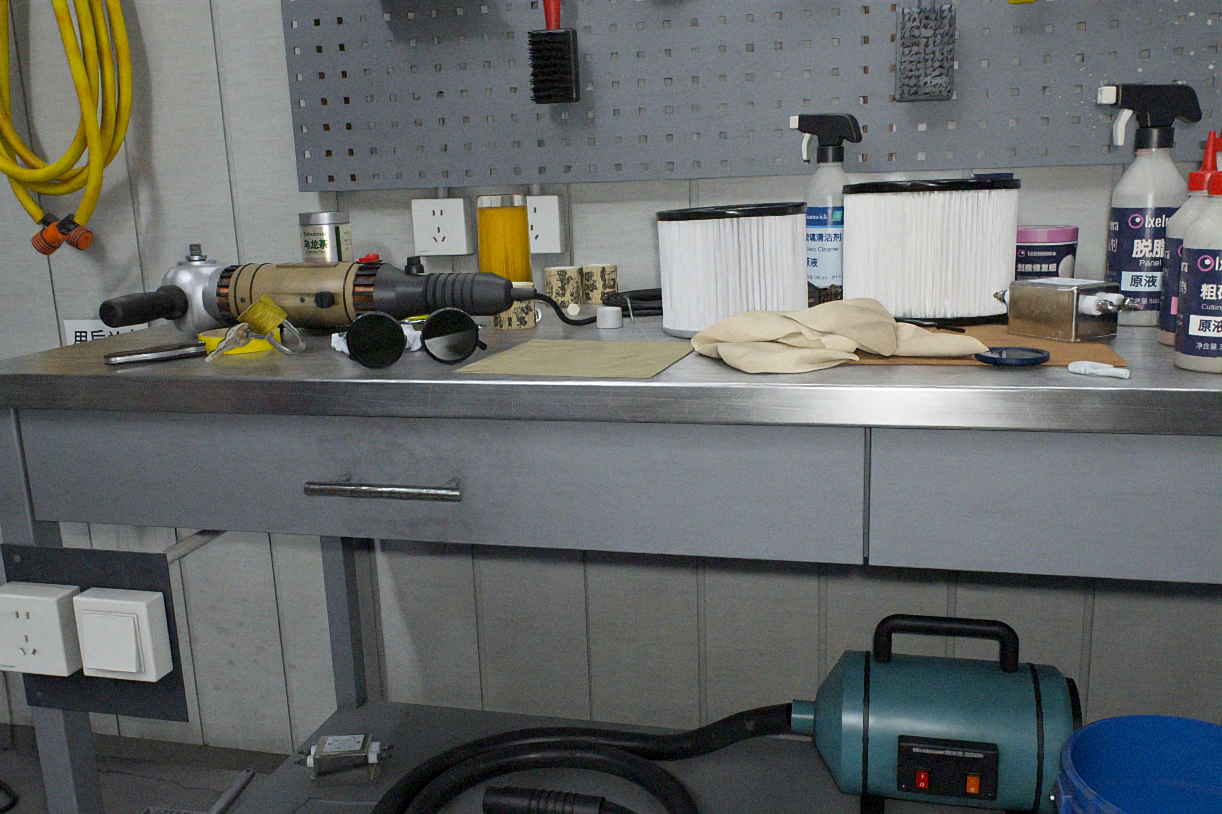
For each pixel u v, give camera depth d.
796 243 1.082
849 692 1.381
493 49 1.524
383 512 0.993
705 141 1.480
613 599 1.722
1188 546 0.823
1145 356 0.910
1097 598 1.533
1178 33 1.311
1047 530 0.847
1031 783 1.313
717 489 0.907
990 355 0.891
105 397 1.012
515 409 0.911
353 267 1.174
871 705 1.366
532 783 1.554
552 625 1.760
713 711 1.722
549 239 1.578
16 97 1.789
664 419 0.880
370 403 0.944
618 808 1.420
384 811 1.435
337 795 1.542
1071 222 1.432
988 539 0.860
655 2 1.455
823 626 1.648
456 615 1.801
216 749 1.990
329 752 1.562
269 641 1.908
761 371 0.890
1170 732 1.155
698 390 0.867
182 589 1.930
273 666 1.918
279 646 1.905
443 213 1.610
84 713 1.174
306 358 1.061
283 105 1.674
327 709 1.909
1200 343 0.828
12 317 1.890
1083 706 1.576
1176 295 0.938
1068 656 1.561
